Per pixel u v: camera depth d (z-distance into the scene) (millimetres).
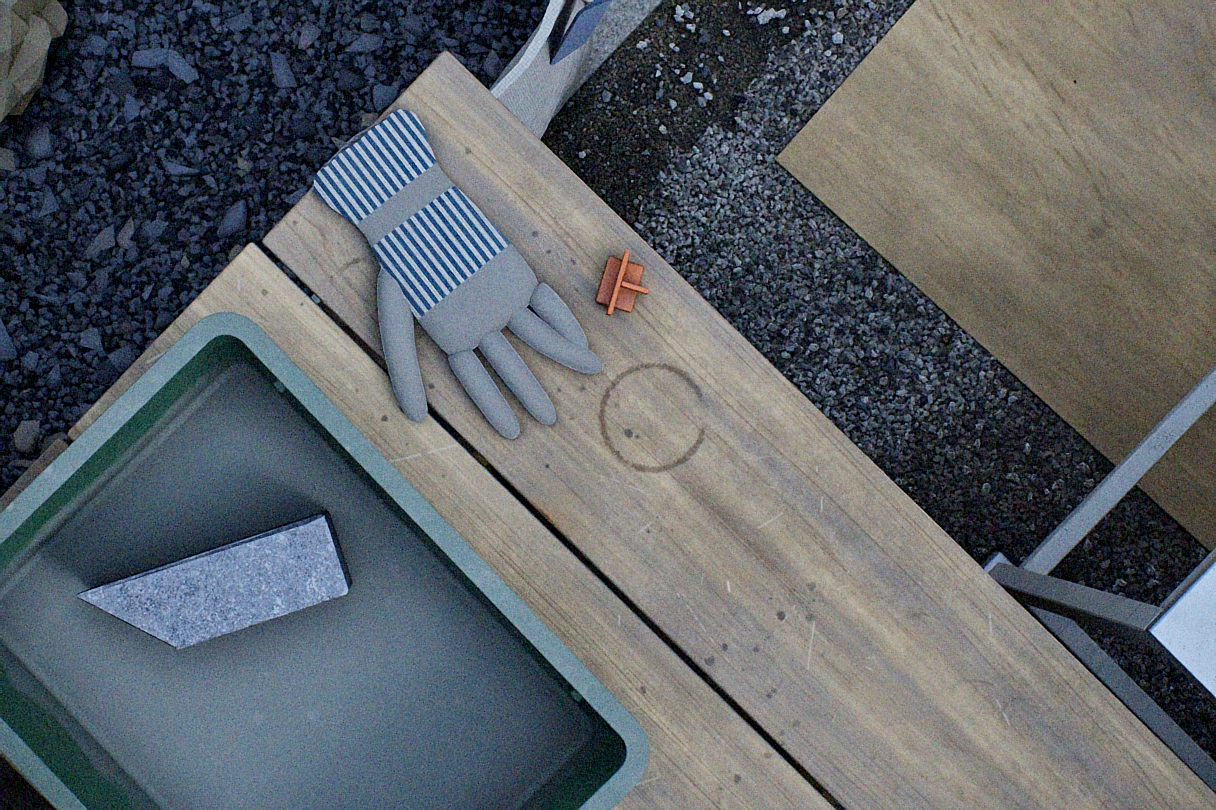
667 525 2014
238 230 2583
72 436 2017
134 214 2584
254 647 2005
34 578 2007
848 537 2014
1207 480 2808
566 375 2018
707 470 2015
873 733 2008
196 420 2011
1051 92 2822
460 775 2002
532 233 2022
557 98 2572
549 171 2023
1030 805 2006
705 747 2008
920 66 2823
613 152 2831
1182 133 2820
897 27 2825
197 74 2587
